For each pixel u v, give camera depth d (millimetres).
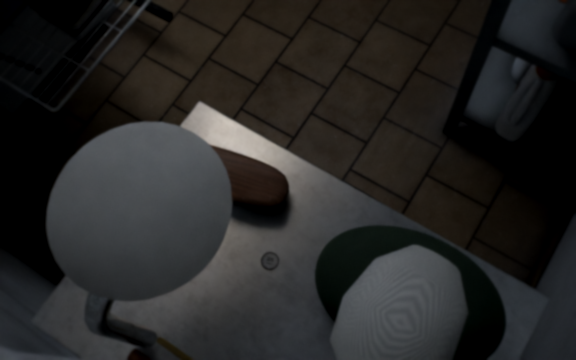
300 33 1958
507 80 1677
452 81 1847
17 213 1806
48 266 1736
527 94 1441
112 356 754
